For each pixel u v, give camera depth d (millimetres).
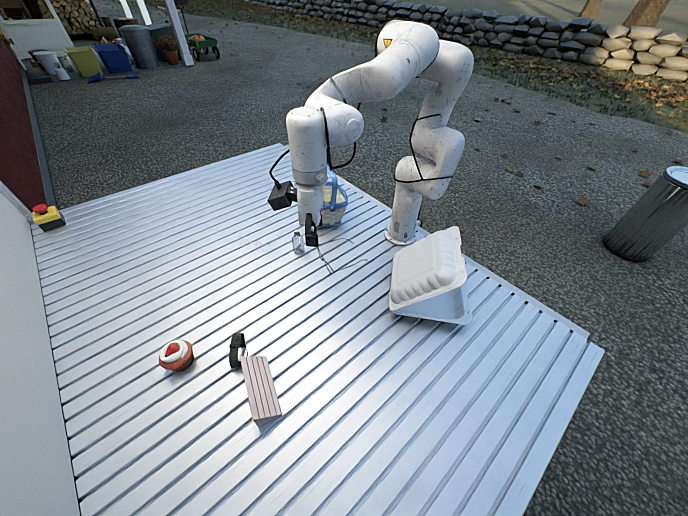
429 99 760
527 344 787
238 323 806
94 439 602
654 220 1865
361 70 586
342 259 996
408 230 1020
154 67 5395
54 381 671
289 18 10978
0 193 990
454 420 648
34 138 2918
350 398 674
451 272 698
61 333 778
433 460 594
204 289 887
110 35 7087
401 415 654
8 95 2898
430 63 627
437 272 709
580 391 702
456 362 745
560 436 632
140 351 740
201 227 1094
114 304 839
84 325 788
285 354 746
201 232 1074
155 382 688
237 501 539
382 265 984
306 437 616
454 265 720
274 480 563
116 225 1088
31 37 5457
